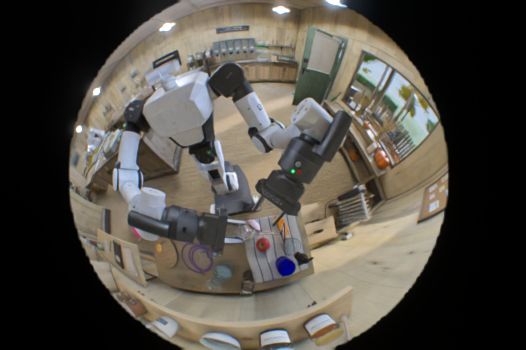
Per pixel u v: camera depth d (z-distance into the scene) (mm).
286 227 530
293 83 3294
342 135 147
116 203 1195
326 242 970
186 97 241
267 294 389
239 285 396
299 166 195
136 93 1895
